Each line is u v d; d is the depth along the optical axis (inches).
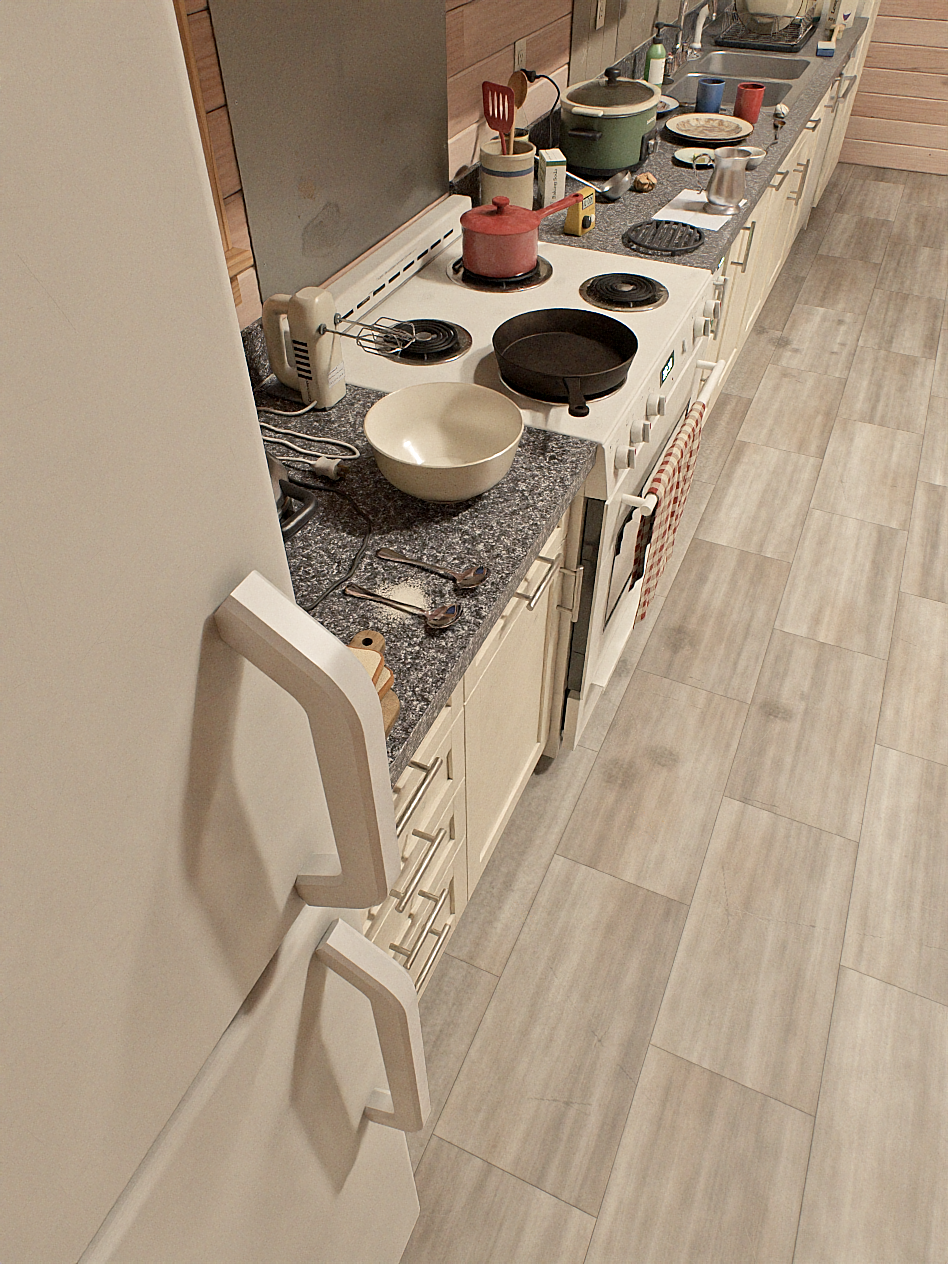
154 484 12.06
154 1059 16.87
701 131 101.90
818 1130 59.77
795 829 76.70
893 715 85.88
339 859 18.70
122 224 10.24
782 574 100.92
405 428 53.60
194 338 11.94
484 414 53.32
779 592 98.72
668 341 65.96
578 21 95.85
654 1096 61.33
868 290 155.52
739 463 117.03
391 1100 32.47
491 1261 54.59
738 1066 62.73
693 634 93.99
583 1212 56.42
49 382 9.94
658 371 64.44
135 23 9.59
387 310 69.36
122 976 14.97
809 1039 64.05
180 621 13.53
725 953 68.71
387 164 69.04
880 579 100.25
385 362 63.29
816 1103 60.98
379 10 62.13
